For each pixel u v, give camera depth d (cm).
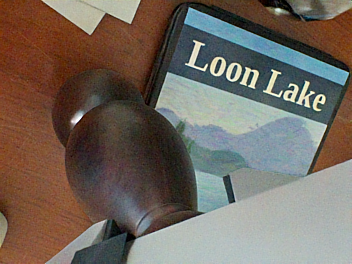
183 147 13.2
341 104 30.0
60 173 24.8
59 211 25.5
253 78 25.3
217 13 23.4
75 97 19.2
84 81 19.7
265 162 27.4
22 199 24.6
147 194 10.4
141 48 24.2
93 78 19.8
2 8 21.4
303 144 28.0
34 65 22.6
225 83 24.8
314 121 27.7
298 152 28.0
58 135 20.2
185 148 13.4
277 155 27.5
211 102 24.9
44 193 24.9
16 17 21.7
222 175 26.6
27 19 21.9
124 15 23.1
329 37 28.1
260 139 26.7
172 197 10.4
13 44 22.0
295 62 25.9
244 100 25.5
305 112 27.3
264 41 24.8
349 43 28.7
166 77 23.5
